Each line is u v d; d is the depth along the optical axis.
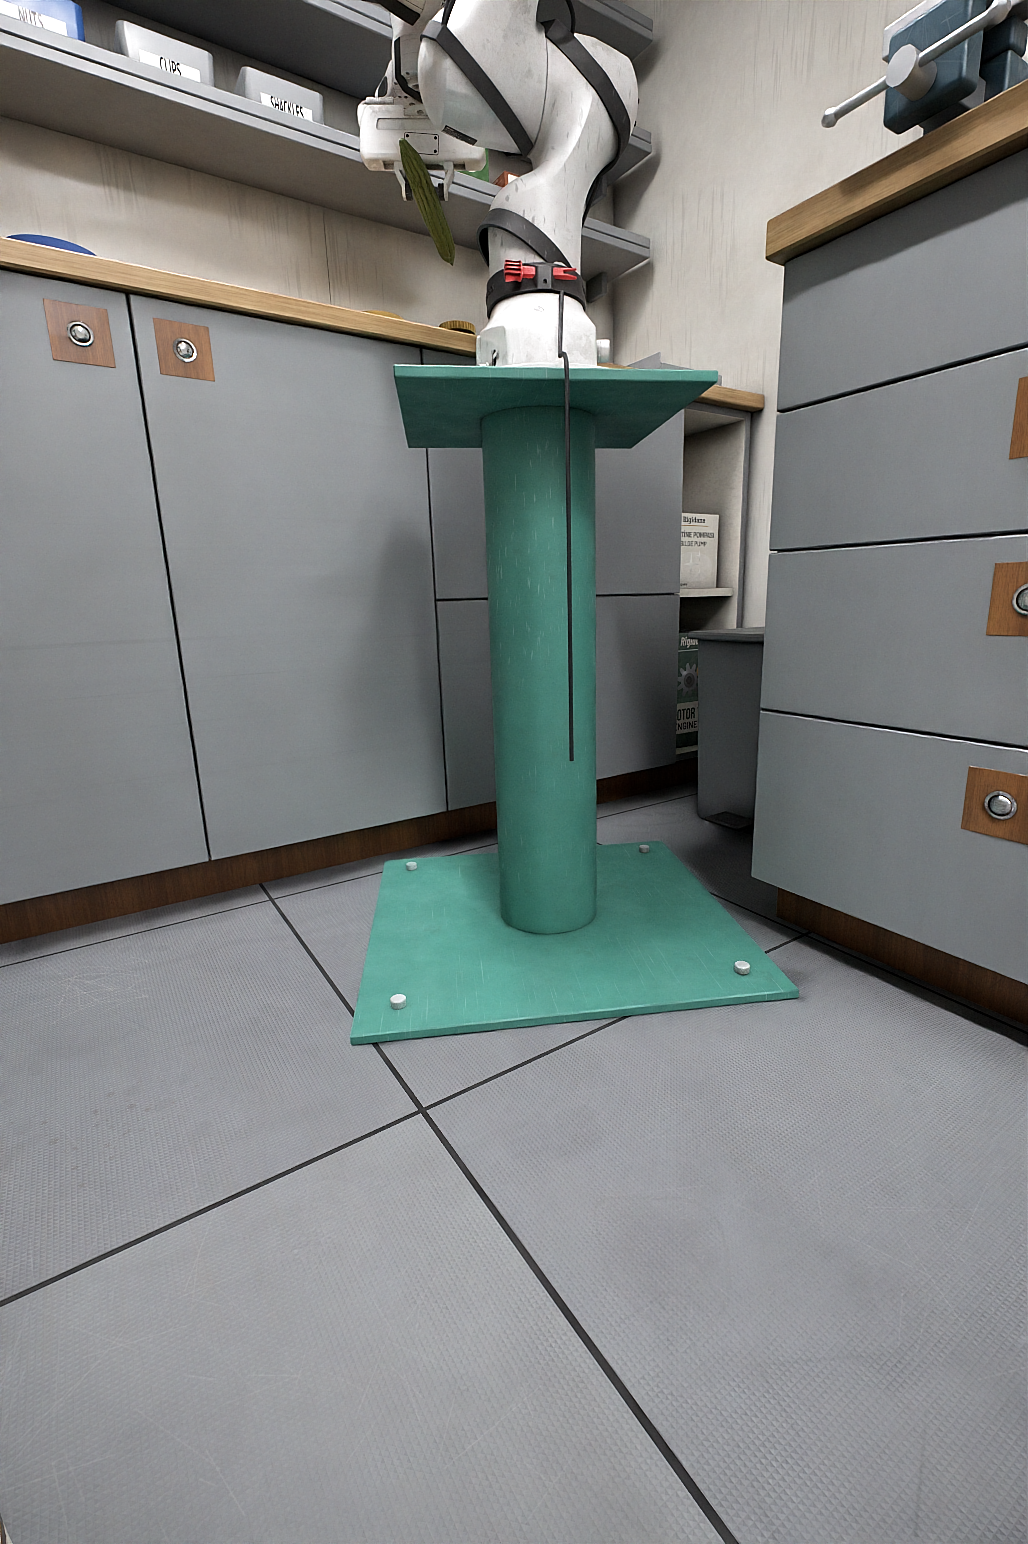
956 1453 0.388
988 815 0.698
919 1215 0.535
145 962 0.941
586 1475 0.382
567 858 0.943
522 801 0.926
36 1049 0.762
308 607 1.092
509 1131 0.628
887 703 0.769
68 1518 0.369
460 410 0.817
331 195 1.415
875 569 0.757
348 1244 0.522
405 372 0.688
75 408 0.885
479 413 0.832
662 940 0.940
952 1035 0.747
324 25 1.268
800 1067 0.703
